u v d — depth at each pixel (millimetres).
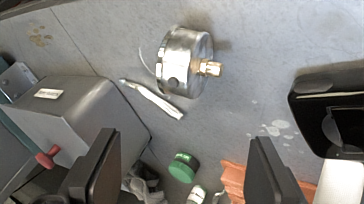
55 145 467
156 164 595
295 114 250
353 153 248
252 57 269
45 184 1044
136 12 304
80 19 364
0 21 489
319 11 209
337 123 233
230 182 410
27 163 610
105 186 103
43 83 512
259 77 283
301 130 261
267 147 113
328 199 270
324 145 259
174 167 465
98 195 94
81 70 462
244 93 310
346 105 216
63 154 493
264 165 104
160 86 253
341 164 291
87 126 397
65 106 400
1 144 564
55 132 417
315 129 250
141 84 402
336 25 210
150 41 326
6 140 572
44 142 503
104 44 377
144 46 338
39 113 391
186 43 241
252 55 268
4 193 570
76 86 442
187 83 242
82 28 376
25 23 445
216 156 442
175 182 614
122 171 449
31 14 417
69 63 465
